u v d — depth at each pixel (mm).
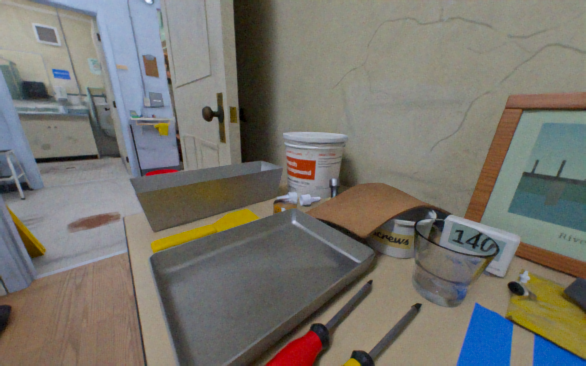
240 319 237
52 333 933
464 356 210
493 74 417
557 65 357
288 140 573
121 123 2935
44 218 1890
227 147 788
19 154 2399
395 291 287
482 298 281
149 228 418
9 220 1109
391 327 237
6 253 1078
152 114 3109
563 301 277
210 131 911
